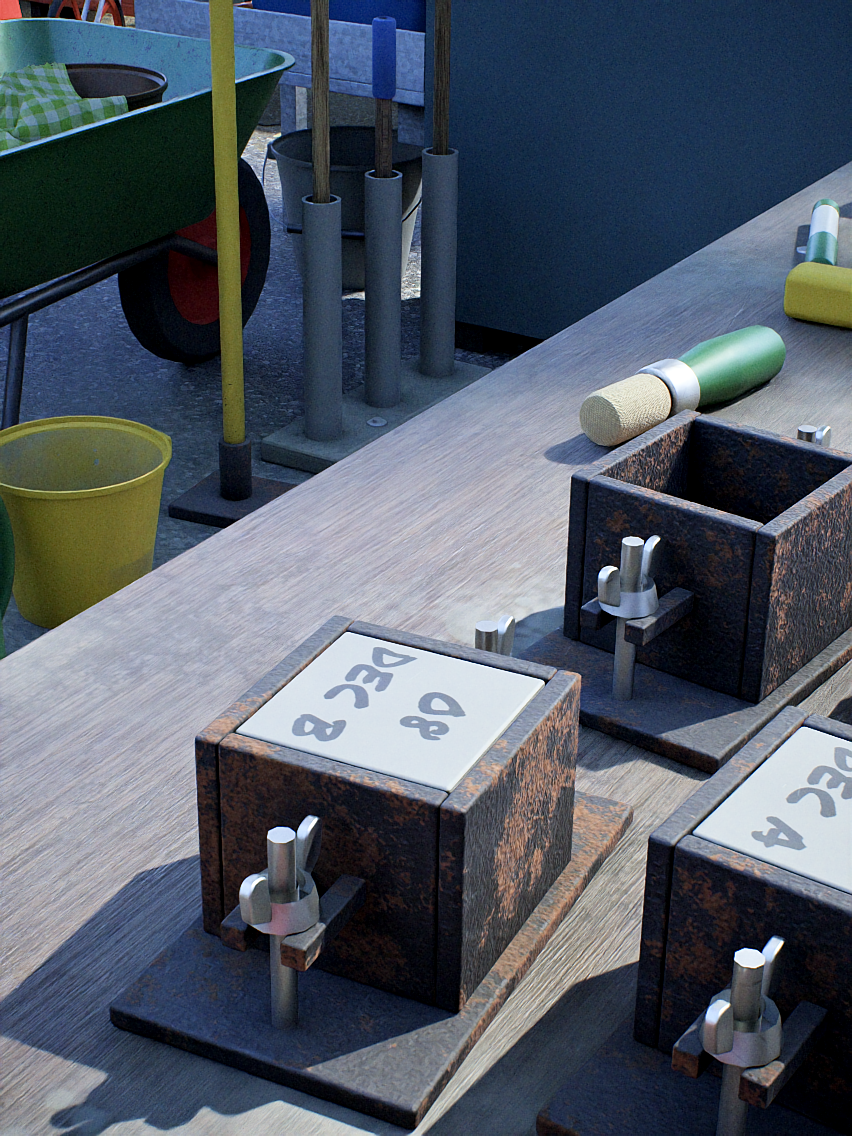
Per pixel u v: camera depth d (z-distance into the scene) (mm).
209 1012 567
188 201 3026
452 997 565
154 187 2918
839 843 526
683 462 801
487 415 1003
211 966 586
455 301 3525
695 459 803
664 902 533
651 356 1085
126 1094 547
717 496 803
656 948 541
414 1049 554
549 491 919
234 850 581
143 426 2658
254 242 3524
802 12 2988
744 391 1027
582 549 753
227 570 841
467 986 569
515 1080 555
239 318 2809
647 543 717
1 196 2606
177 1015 566
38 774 694
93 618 800
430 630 795
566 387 1040
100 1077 554
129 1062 559
